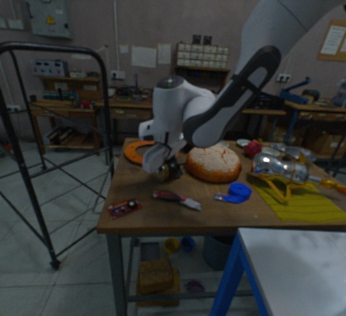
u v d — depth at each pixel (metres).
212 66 2.319
